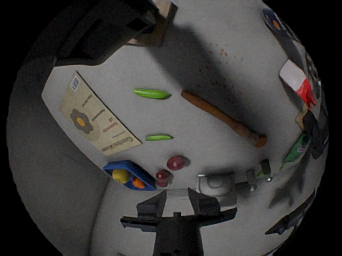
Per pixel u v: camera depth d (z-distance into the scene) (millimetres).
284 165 319
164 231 100
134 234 443
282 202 268
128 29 55
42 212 189
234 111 228
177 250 71
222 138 286
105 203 647
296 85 100
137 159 416
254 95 191
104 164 513
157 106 252
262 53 127
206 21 119
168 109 254
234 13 90
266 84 166
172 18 125
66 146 527
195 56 169
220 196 347
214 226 374
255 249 166
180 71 193
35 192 214
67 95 251
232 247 249
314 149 93
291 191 266
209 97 218
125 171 438
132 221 137
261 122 229
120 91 237
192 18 120
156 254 69
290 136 230
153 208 144
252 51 133
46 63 323
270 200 324
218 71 179
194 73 191
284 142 252
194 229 101
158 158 389
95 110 278
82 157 628
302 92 89
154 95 221
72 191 483
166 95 221
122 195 665
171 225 106
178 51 168
